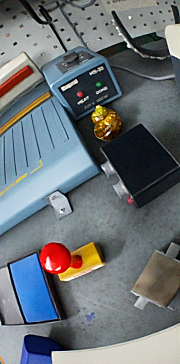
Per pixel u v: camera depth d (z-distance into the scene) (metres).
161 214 0.222
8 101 0.357
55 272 0.166
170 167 0.202
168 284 0.160
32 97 0.368
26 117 0.334
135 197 0.206
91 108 0.326
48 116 0.303
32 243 0.272
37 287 0.223
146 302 0.169
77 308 0.206
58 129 0.275
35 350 0.143
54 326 0.202
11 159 0.290
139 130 0.238
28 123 0.320
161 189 0.218
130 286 0.199
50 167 0.249
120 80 0.364
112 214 0.246
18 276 0.240
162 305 0.152
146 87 0.326
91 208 0.261
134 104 0.316
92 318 0.194
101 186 0.269
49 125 0.289
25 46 0.318
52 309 0.202
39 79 0.352
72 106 0.307
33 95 0.372
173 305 0.169
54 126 0.282
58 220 0.272
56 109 0.303
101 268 0.221
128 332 0.171
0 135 0.347
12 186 0.262
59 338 0.191
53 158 0.251
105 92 0.307
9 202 0.260
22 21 0.250
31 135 0.295
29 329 0.209
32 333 0.204
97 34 0.357
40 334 0.201
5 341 0.206
